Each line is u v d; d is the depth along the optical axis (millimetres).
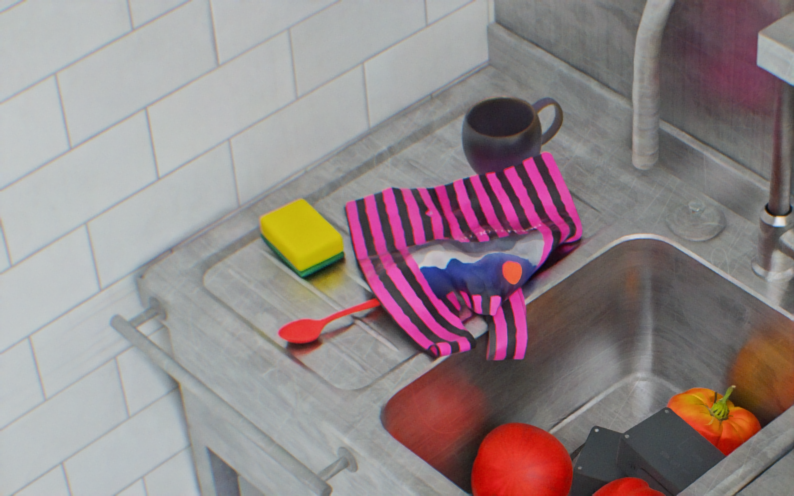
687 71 2341
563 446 2319
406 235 2353
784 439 2142
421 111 2518
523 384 2350
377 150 2466
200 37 2219
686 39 2313
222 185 2365
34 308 2235
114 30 2120
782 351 2312
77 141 2160
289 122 2396
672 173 2437
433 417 2255
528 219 2380
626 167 2449
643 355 2476
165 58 2196
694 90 2351
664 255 2376
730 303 2336
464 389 2273
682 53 2331
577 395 2439
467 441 2321
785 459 2124
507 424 2319
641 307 2430
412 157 2467
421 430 2249
